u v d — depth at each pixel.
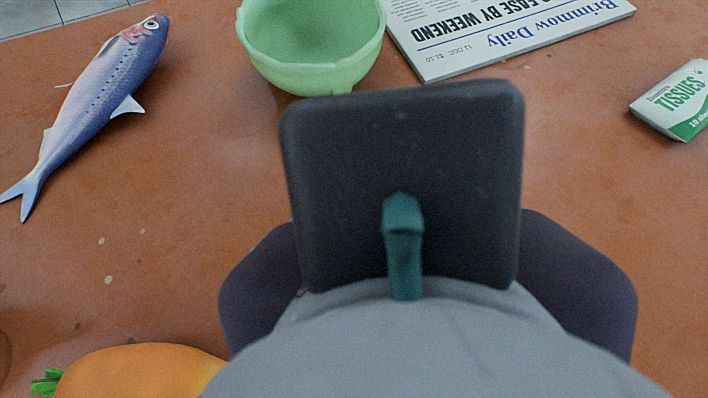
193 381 0.187
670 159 0.298
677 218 0.272
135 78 0.311
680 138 0.295
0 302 0.243
